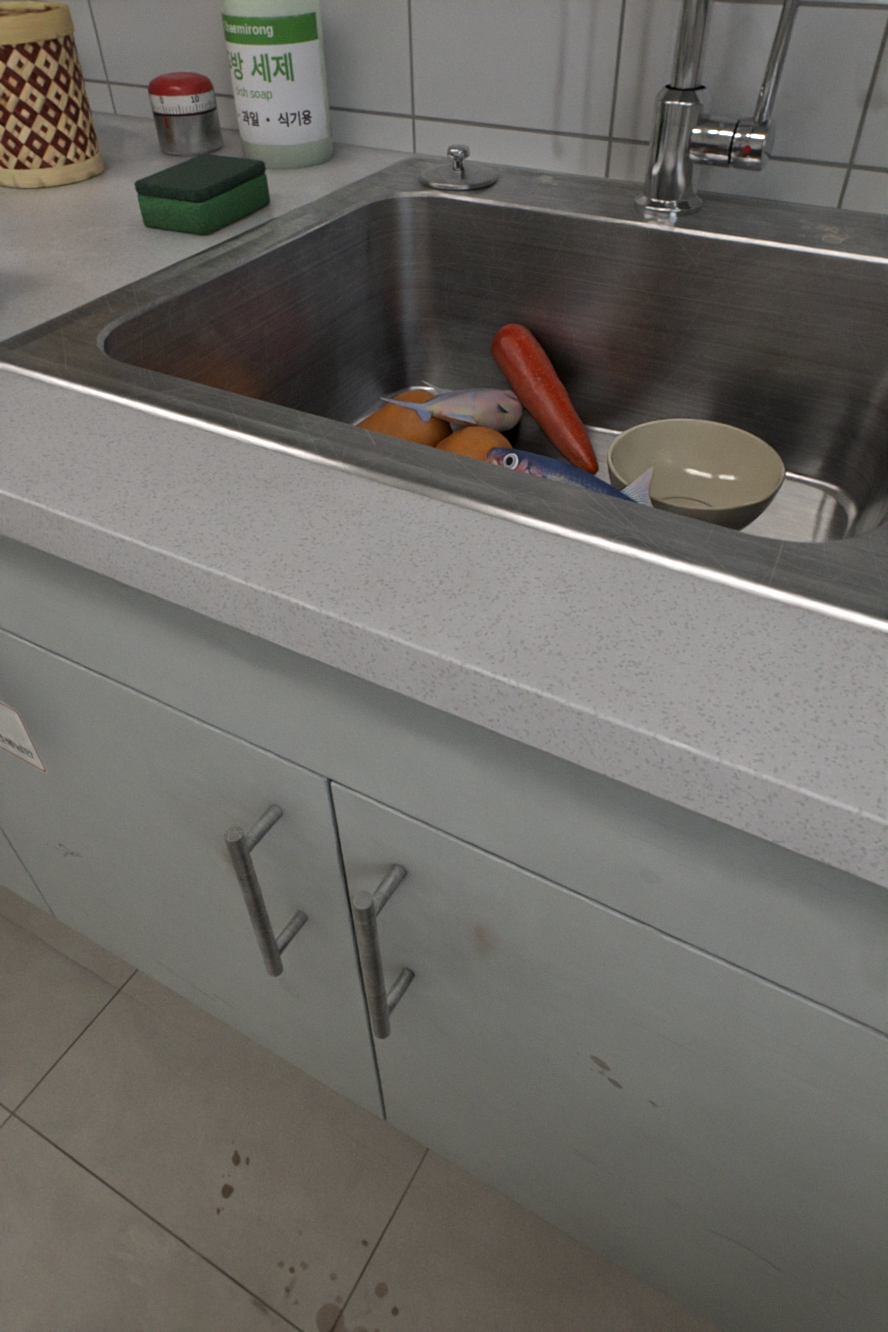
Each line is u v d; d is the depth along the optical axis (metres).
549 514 0.379
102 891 0.875
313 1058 0.863
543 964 0.508
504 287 0.756
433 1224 0.940
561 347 0.761
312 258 0.690
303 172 0.802
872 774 0.276
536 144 0.787
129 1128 1.015
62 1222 0.946
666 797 0.305
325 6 0.805
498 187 0.749
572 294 0.730
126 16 0.913
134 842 0.736
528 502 0.386
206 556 0.367
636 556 0.361
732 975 0.420
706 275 0.670
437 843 0.484
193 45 0.895
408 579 0.353
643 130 0.737
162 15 0.892
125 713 0.586
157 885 0.776
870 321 0.632
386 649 0.333
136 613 0.495
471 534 0.376
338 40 0.818
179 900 0.771
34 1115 1.027
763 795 0.281
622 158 0.758
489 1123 0.722
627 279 0.701
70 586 0.515
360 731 0.453
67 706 0.628
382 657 0.338
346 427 0.442
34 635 0.582
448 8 0.755
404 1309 0.885
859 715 0.295
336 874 0.575
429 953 0.578
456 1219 0.943
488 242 0.741
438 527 0.380
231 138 0.901
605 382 0.759
